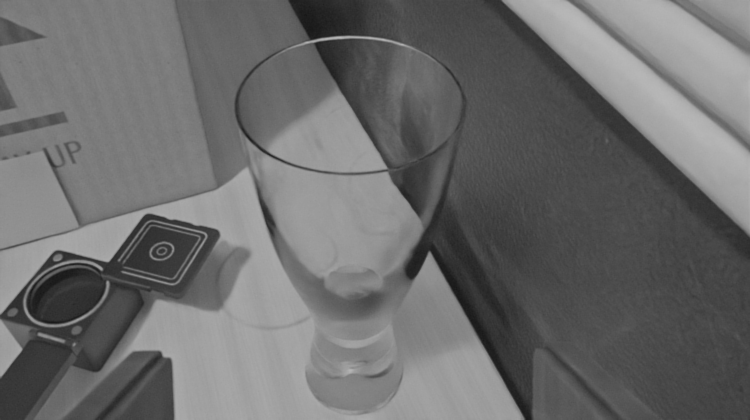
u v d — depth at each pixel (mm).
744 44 134
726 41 137
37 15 250
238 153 373
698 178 149
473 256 322
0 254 318
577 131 210
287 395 265
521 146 248
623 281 206
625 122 186
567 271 238
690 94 152
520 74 236
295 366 274
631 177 190
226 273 310
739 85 132
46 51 261
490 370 274
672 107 153
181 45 284
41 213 312
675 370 192
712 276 168
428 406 262
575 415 102
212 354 278
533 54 224
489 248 301
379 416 259
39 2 247
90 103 285
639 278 198
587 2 172
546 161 234
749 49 133
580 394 100
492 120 266
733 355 168
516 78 239
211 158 336
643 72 161
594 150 204
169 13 272
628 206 195
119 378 106
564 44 186
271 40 461
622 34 163
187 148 323
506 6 234
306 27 559
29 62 262
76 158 302
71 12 255
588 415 96
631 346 211
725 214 159
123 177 320
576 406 101
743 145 140
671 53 147
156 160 321
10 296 300
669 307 188
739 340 165
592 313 229
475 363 276
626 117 170
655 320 196
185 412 259
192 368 273
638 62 164
